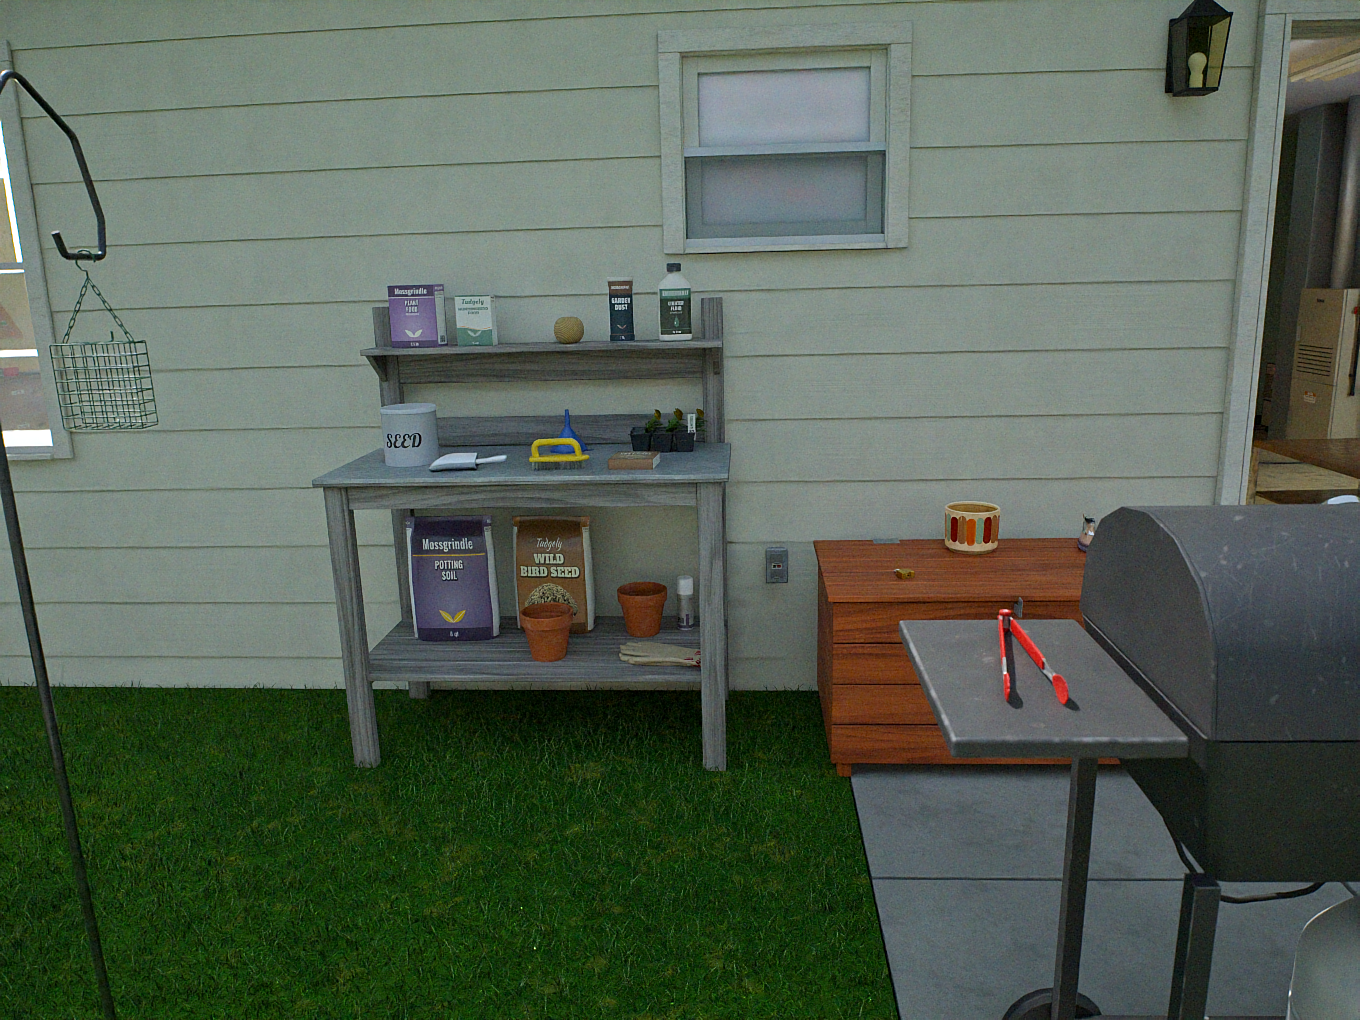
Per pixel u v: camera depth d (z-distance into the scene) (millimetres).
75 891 2240
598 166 2933
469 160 2947
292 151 2976
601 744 2895
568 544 2987
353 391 3139
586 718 3070
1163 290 2908
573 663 2815
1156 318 2925
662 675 2712
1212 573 1071
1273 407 7274
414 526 2962
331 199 3004
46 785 2742
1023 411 3012
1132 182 2842
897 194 2874
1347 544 1095
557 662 2827
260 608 3337
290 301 3081
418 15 2862
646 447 2865
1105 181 2846
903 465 3076
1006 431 3035
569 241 2989
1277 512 1180
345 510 2644
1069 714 1123
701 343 2826
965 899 2152
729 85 2891
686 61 2868
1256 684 1025
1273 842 1084
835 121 2895
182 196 3031
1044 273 2915
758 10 2805
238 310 3105
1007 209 2880
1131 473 3034
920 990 1880
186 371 3162
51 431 3215
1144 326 2932
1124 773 2669
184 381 3169
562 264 3004
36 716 3178
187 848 2426
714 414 3001
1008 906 2123
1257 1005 1804
